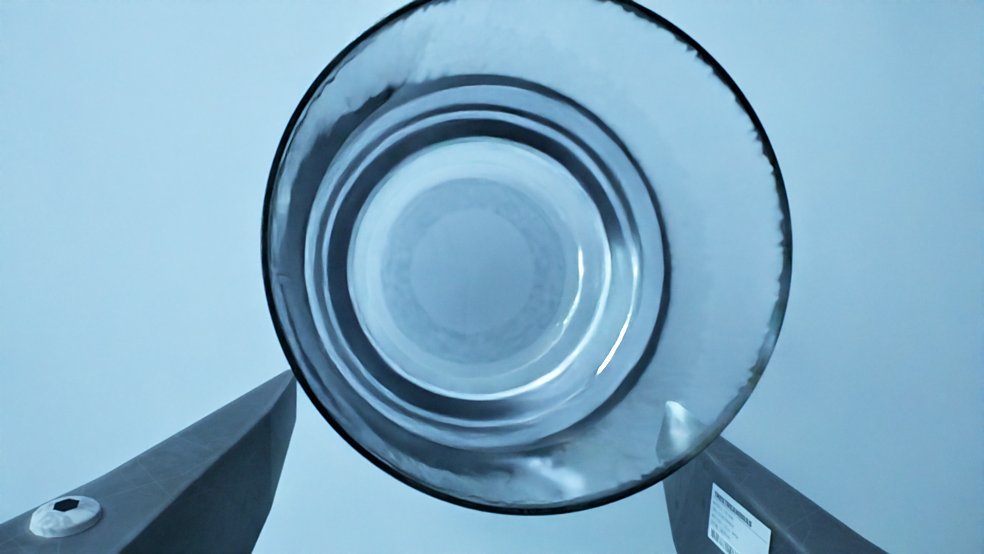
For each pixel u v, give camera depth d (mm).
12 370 160
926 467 190
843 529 82
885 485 188
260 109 171
